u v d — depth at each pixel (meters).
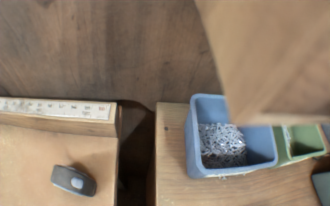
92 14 0.188
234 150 0.310
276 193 0.276
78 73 0.280
